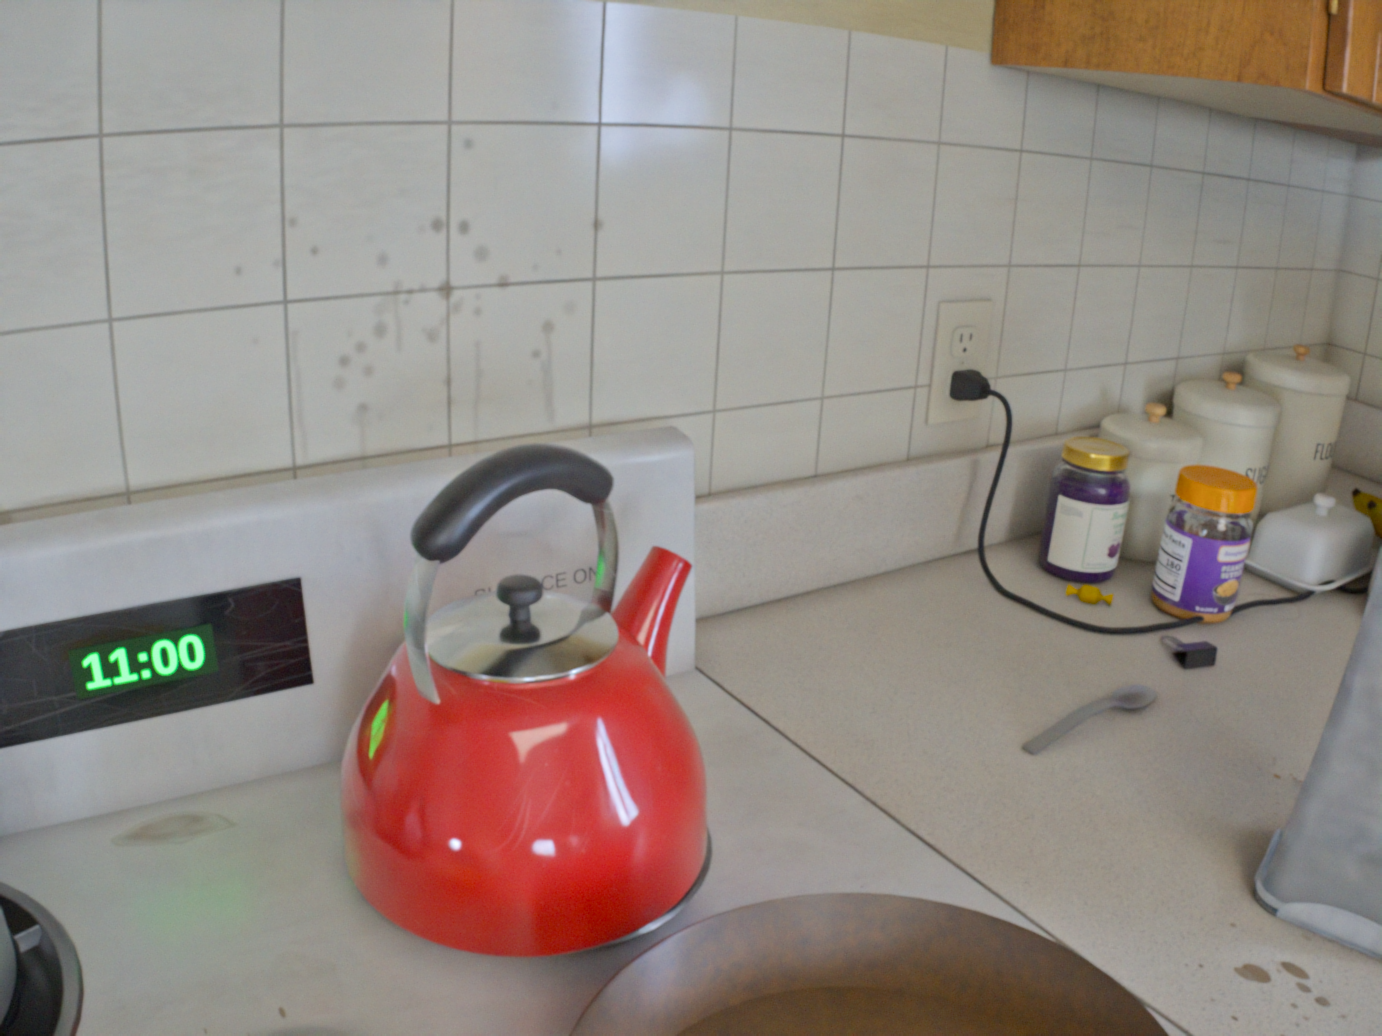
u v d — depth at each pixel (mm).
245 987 473
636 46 712
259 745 633
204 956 489
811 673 806
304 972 488
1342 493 1295
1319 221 1301
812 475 928
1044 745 712
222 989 470
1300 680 813
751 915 471
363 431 697
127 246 576
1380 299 1328
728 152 780
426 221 674
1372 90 673
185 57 558
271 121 599
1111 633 884
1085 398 1111
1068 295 1043
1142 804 654
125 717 580
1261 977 500
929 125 876
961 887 579
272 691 628
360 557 644
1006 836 623
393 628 666
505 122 681
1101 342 1097
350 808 518
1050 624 900
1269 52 670
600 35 695
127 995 456
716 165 778
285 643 627
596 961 515
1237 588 905
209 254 605
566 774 490
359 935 518
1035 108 938
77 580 551
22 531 542
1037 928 546
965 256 946
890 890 576
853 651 842
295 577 622
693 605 791
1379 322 1335
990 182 935
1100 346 1098
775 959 477
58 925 488
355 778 518
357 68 616
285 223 625
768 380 869
